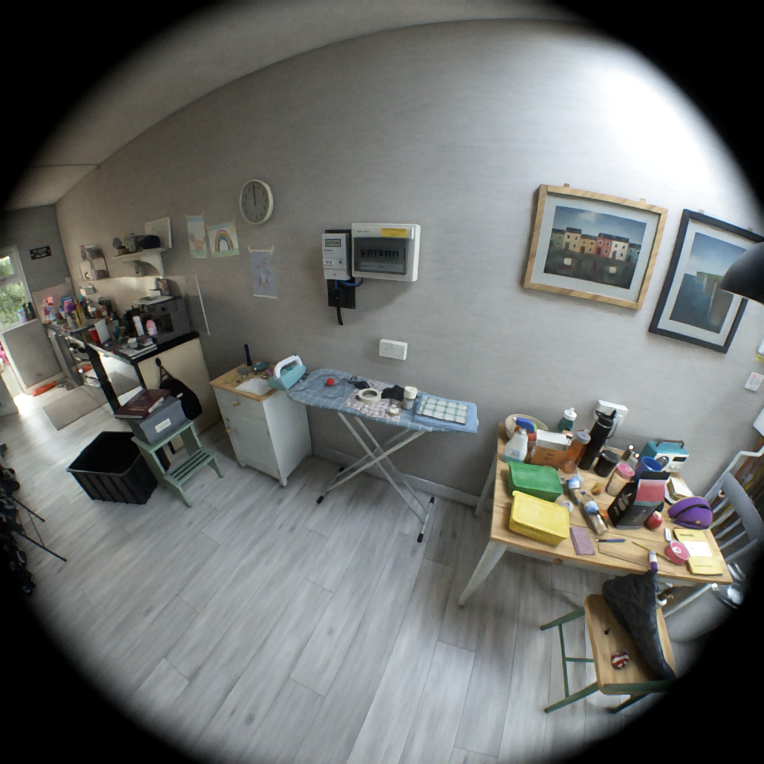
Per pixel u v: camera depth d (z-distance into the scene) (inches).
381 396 54.86
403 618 46.51
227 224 59.64
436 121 35.99
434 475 70.79
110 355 68.48
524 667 36.93
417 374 59.02
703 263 29.03
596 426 39.70
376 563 56.62
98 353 75.57
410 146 39.30
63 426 86.62
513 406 53.70
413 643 42.32
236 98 43.68
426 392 60.21
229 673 34.86
